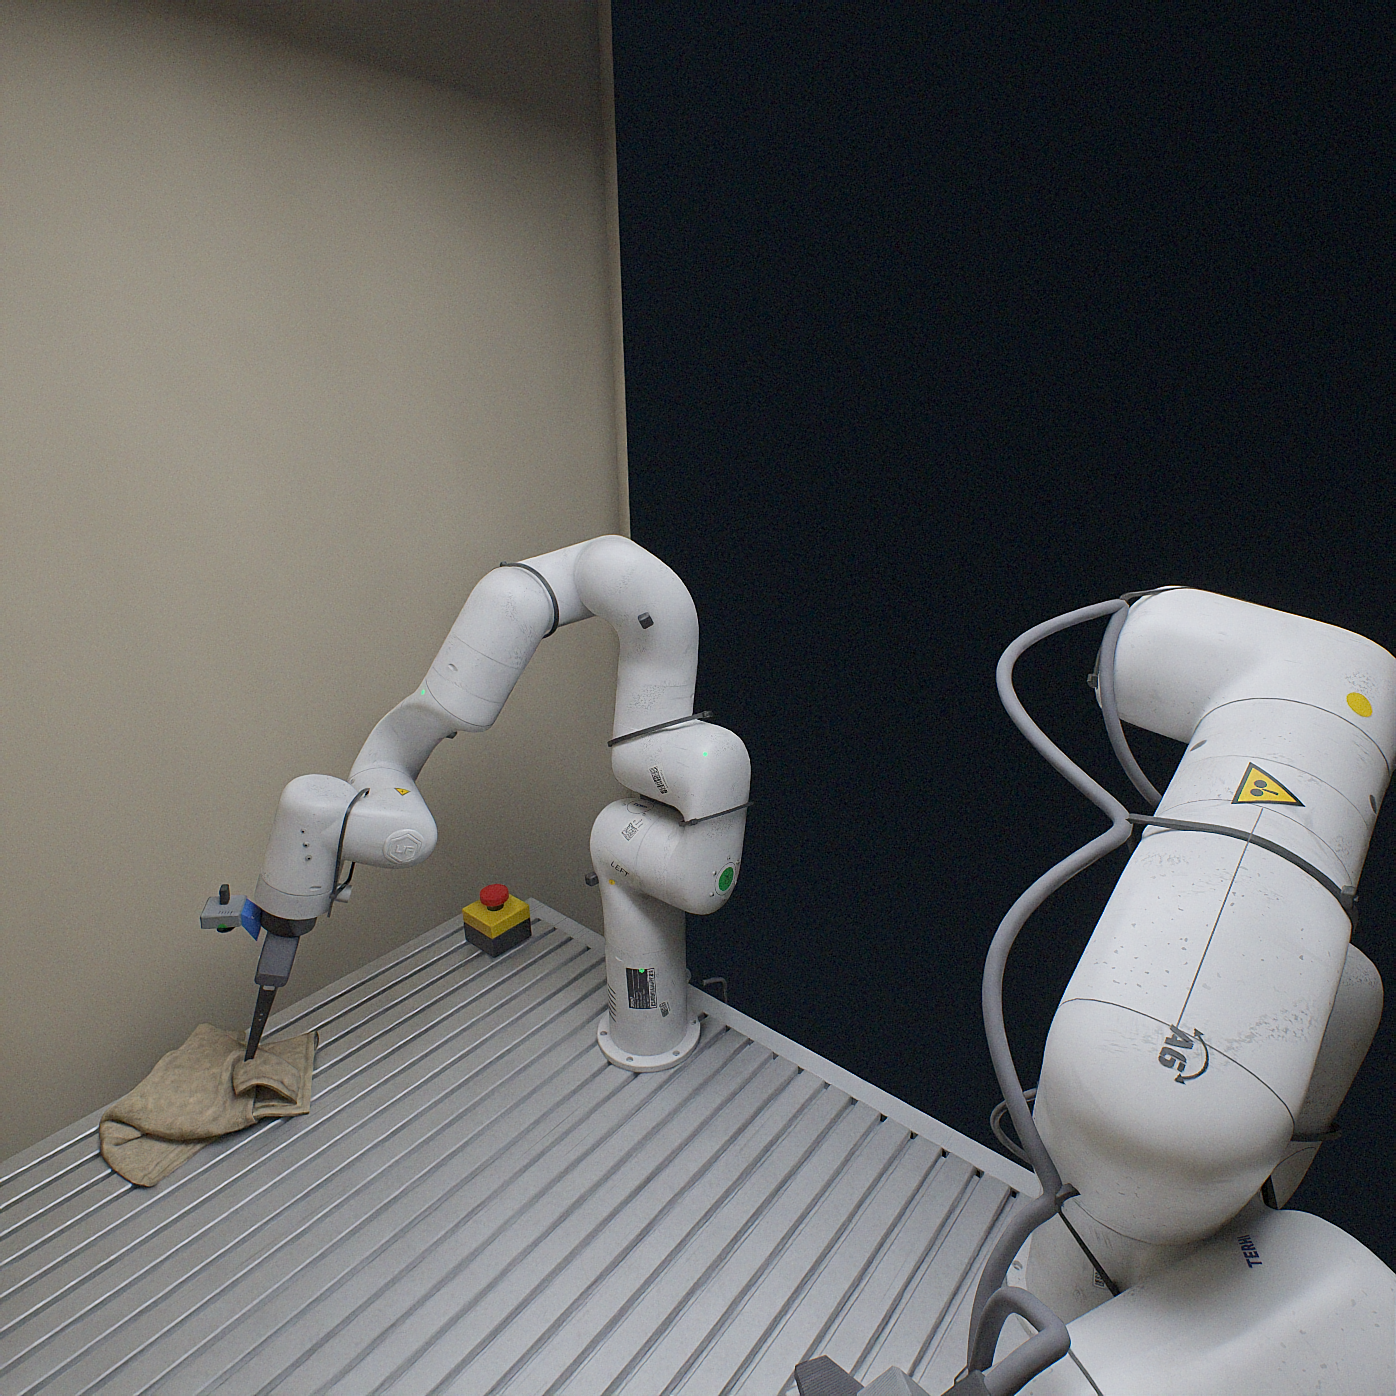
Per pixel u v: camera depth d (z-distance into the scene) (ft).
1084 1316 0.958
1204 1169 0.851
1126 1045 0.914
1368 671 1.366
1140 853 1.111
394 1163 2.887
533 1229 2.643
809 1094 3.137
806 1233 2.624
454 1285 2.480
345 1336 2.349
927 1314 2.393
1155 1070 0.889
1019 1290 0.895
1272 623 1.455
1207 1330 0.868
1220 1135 0.851
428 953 3.934
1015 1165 2.857
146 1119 2.926
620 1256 2.572
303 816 2.690
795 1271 2.512
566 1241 2.605
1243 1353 0.843
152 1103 2.961
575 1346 2.320
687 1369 2.291
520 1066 3.279
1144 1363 0.862
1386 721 1.333
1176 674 1.487
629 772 2.933
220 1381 2.269
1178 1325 0.882
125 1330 2.368
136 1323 2.386
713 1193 2.756
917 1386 0.820
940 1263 2.531
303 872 2.749
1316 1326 0.844
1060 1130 0.971
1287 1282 0.882
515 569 2.893
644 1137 2.971
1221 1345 0.853
